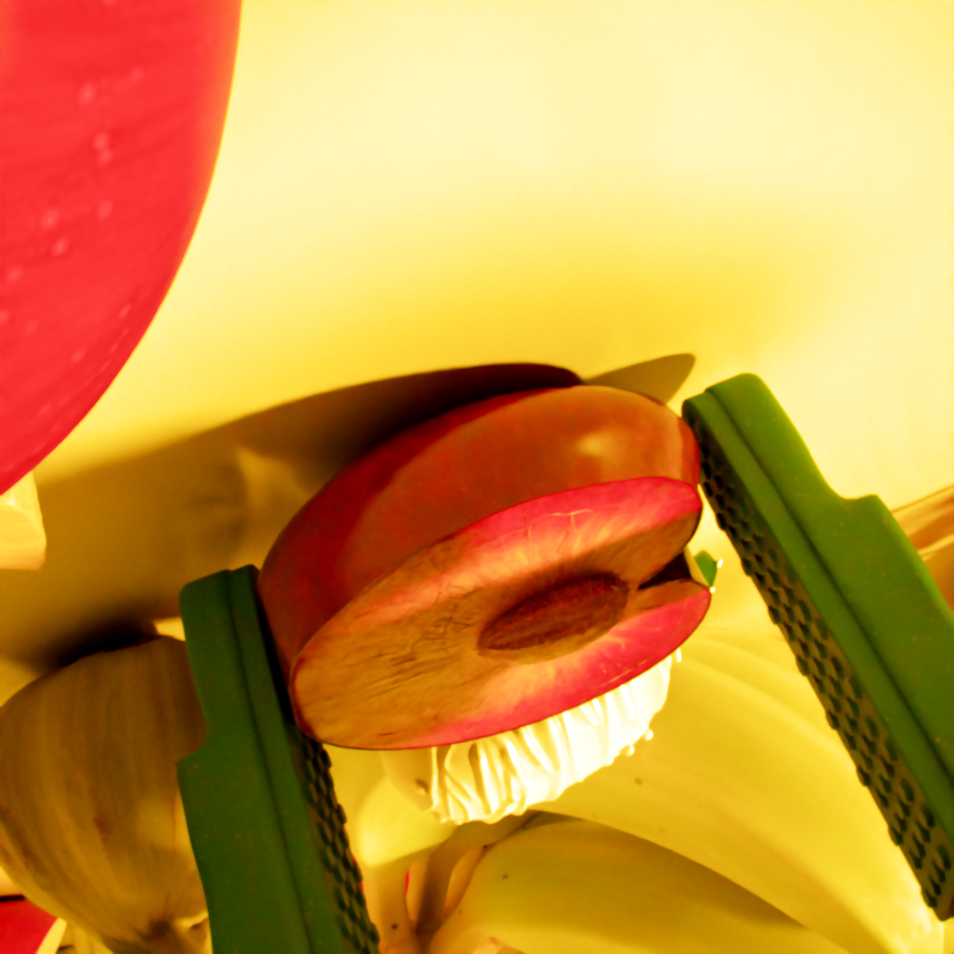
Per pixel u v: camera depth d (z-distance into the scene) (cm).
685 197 12.6
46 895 16.5
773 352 17.4
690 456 14.2
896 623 13.0
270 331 12.2
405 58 9.3
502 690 16.0
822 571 13.7
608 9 9.5
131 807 16.1
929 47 11.5
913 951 20.4
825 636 13.4
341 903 12.8
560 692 16.9
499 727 17.0
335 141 9.9
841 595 13.5
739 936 22.4
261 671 14.5
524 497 12.5
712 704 21.4
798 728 21.1
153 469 14.0
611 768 21.3
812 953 22.1
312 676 13.6
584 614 14.3
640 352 15.8
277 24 8.4
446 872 28.4
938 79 12.1
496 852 25.4
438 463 13.1
